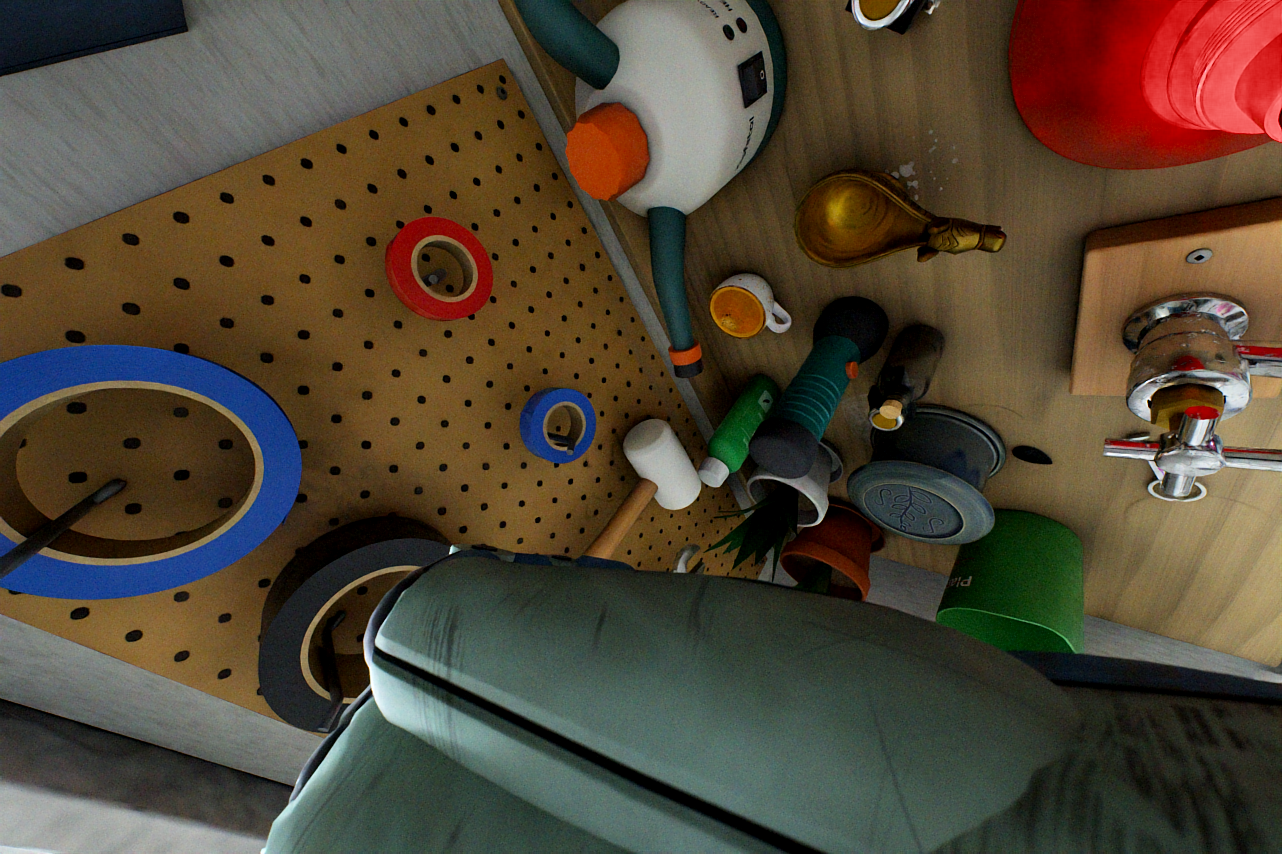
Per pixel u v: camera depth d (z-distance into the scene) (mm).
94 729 230
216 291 233
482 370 340
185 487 231
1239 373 209
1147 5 148
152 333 218
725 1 261
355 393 282
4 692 209
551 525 400
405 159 290
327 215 263
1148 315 257
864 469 420
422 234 253
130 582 183
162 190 230
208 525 212
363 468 289
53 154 205
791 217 376
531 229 359
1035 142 259
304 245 257
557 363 389
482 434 345
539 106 378
